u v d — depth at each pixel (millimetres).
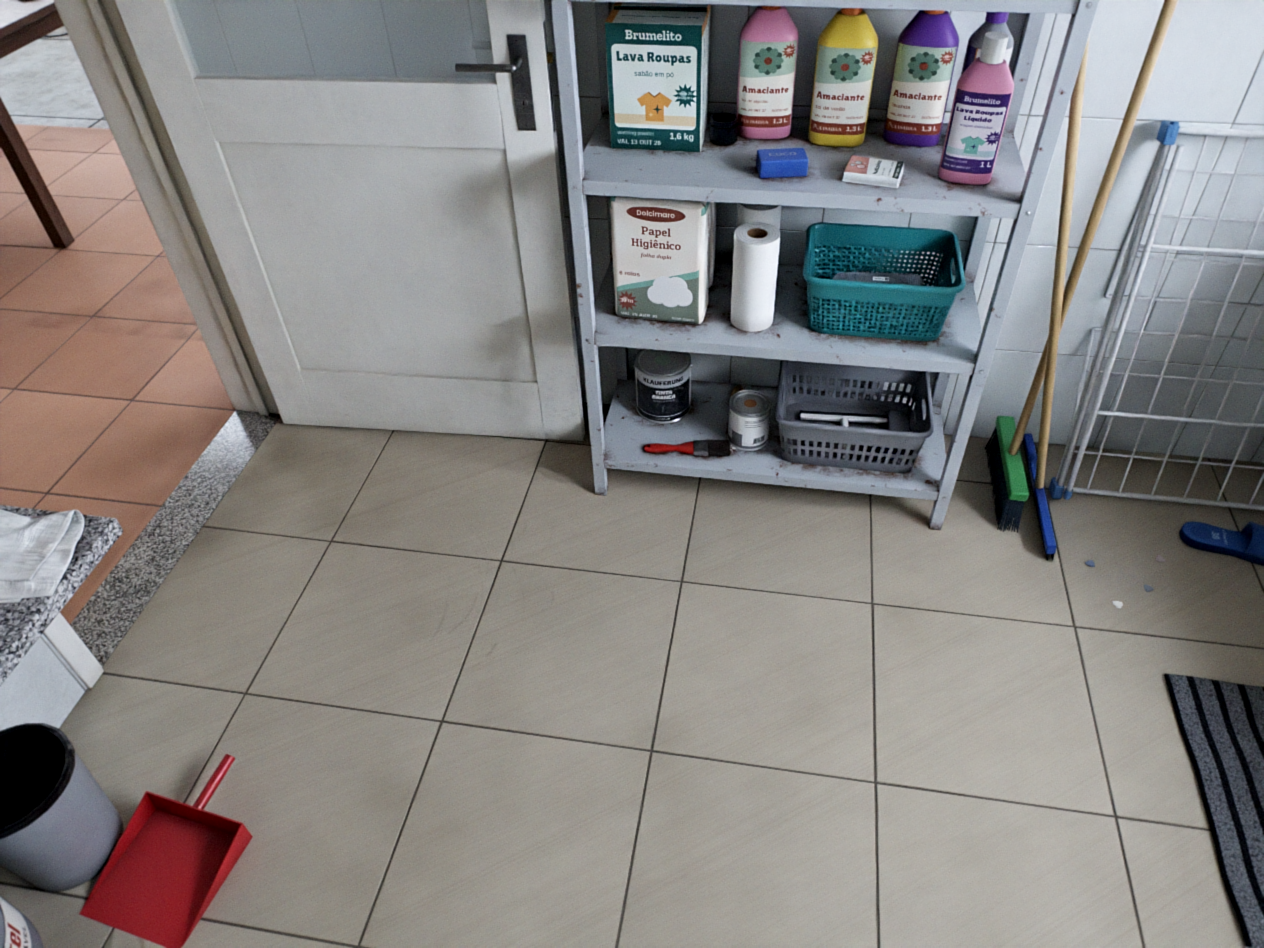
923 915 1607
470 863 1694
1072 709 1899
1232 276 2082
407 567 2230
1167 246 1955
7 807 1656
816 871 1668
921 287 1874
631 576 2194
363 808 1778
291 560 2255
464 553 2259
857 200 1716
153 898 1659
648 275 1983
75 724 1930
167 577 2225
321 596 2170
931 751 1837
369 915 1632
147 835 1745
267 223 2178
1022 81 1835
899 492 2215
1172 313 2170
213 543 2304
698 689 1957
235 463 2523
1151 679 1948
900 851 1691
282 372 2493
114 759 1868
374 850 1716
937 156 1824
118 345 2956
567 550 2258
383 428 2599
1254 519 2278
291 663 2032
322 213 2142
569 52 1611
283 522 2353
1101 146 1932
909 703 1919
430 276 2230
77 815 1595
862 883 1650
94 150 4082
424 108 1924
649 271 1975
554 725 1901
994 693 1932
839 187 1736
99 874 1696
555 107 2073
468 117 1927
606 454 2321
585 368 2105
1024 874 1655
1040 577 2159
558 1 1555
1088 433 2201
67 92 4614
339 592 2178
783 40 1761
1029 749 1835
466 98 1899
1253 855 1663
